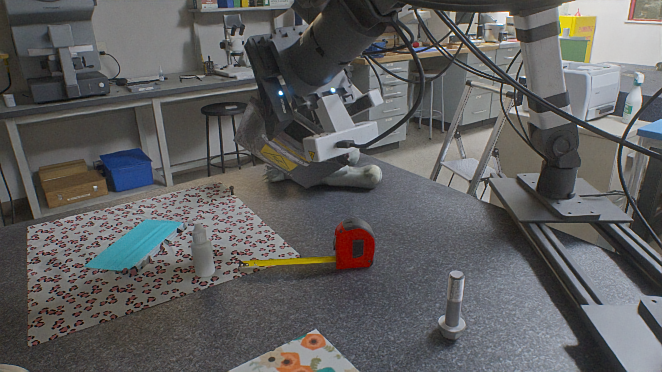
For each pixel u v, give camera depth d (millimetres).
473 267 697
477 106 4762
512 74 4882
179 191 1008
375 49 3674
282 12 3727
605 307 540
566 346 532
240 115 4015
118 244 787
